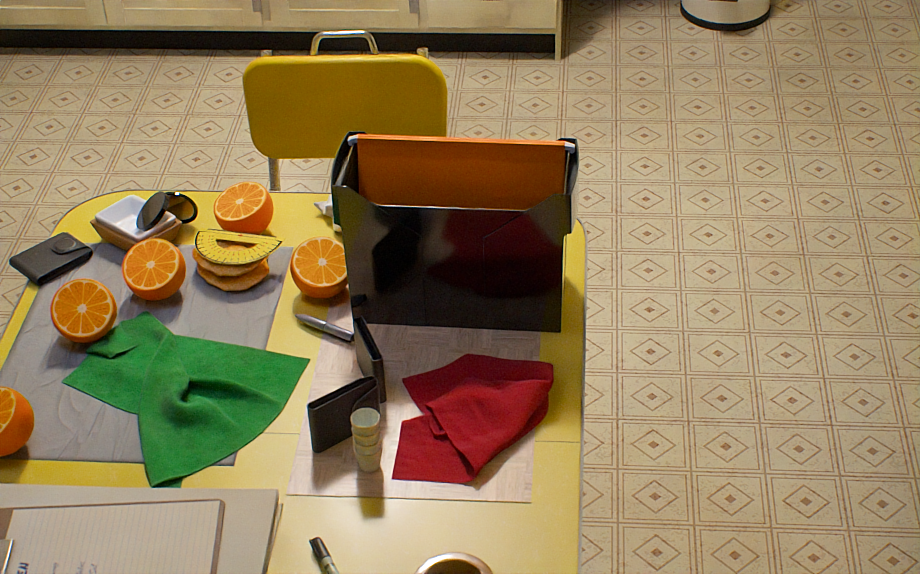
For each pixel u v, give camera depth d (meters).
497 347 2.340
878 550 2.997
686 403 3.347
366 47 4.609
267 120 2.957
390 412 2.233
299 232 2.596
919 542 3.010
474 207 2.369
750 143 4.152
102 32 4.647
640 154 4.127
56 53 4.668
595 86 4.413
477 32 4.476
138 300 2.460
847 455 3.206
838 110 4.269
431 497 2.096
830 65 4.464
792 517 3.073
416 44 4.590
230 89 4.466
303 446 2.183
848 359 3.444
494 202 2.361
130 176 4.123
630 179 4.035
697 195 3.967
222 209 2.552
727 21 4.624
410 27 4.460
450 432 2.182
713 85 4.397
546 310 2.337
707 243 3.803
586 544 3.034
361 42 4.600
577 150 2.290
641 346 3.502
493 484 2.112
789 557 2.991
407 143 2.335
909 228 3.825
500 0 4.383
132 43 4.663
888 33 4.601
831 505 3.095
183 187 4.073
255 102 2.940
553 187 2.337
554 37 4.540
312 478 2.132
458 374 2.280
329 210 2.606
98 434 2.218
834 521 3.061
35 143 4.269
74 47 4.688
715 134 4.193
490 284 2.318
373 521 2.067
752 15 4.629
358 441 2.099
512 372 2.254
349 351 2.344
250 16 4.478
